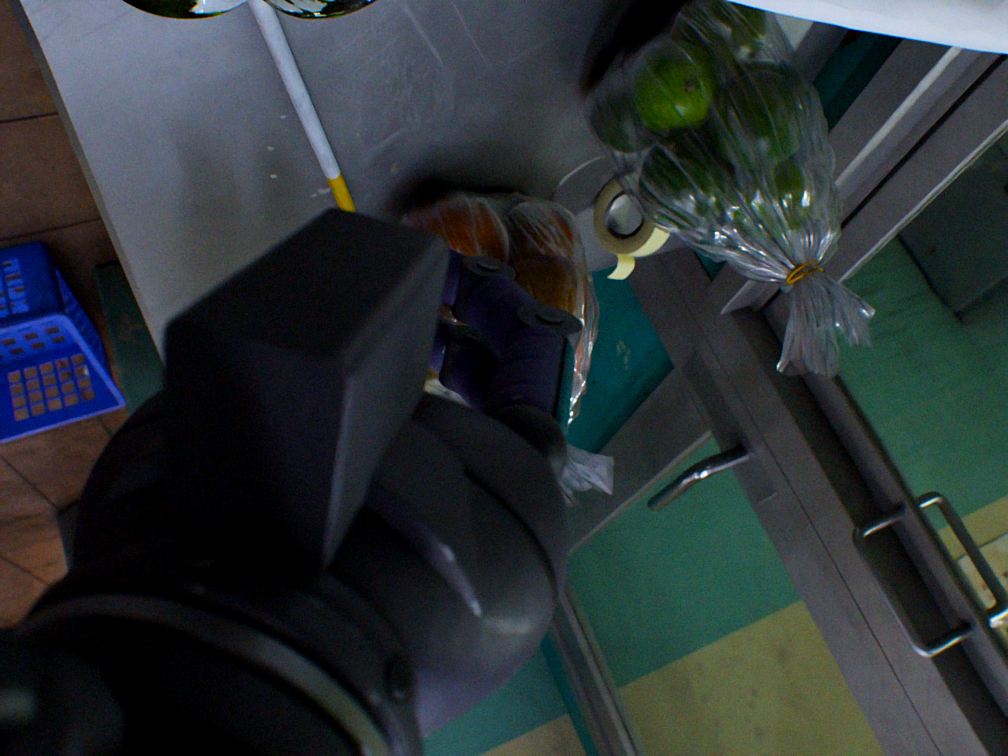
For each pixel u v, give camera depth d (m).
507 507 0.083
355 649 0.060
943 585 0.602
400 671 0.063
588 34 0.395
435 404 0.089
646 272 0.830
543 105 0.431
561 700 1.534
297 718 0.053
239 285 0.059
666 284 0.784
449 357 0.151
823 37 0.480
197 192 0.383
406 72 0.368
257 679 0.053
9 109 1.270
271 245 0.445
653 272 0.799
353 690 0.059
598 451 1.098
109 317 1.649
